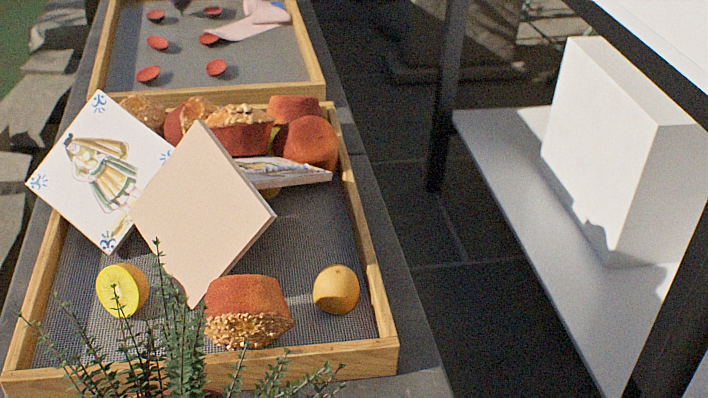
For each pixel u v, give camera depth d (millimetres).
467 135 1660
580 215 1373
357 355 636
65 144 780
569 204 1418
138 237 791
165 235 715
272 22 1308
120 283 674
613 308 1198
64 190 771
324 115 1016
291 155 847
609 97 1234
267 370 629
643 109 1135
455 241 1702
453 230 1737
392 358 647
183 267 701
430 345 698
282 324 617
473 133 1669
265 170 746
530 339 1443
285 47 1273
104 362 642
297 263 767
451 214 1787
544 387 1341
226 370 620
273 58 1233
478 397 1316
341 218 862
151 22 1294
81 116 783
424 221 1757
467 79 2406
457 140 2092
